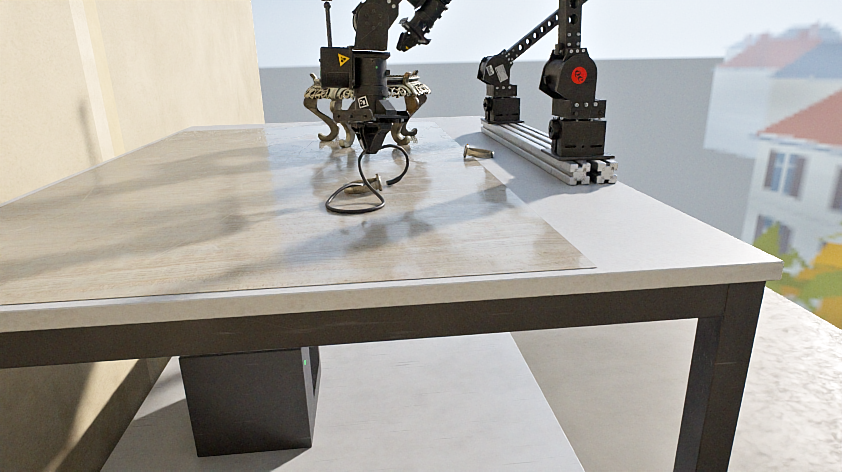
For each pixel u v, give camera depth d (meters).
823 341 2.059
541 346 2.078
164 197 0.992
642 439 1.565
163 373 1.528
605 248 0.681
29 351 0.574
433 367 1.526
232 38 4.375
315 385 1.359
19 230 0.814
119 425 1.615
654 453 1.509
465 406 1.353
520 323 0.626
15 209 0.935
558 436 1.238
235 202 0.944
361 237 0.743
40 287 0.602
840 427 1.591
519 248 0.686
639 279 0.613
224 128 1.999
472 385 1.438
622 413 1.680
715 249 0.668
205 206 0.923
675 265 0.622
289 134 1.784
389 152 1.399
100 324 0.563
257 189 1.035
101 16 1.642
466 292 0.595
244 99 4.692
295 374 1.156
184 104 2.356
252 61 5.118
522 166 1.190
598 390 1.798
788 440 1.544
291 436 1.206
